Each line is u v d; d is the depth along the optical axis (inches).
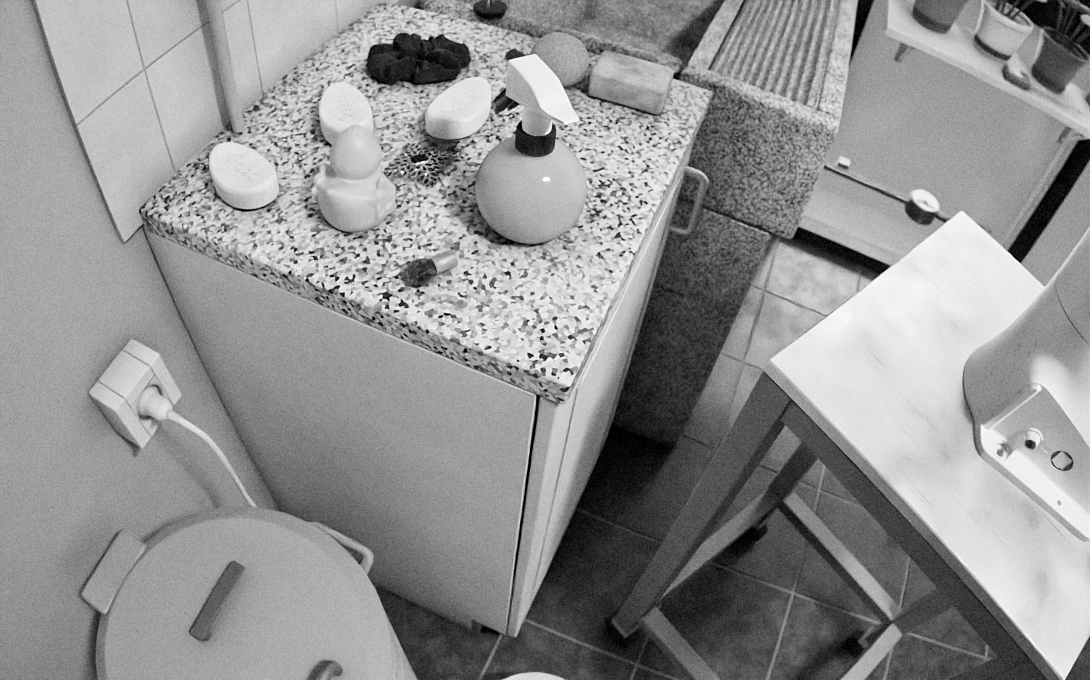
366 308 23.01
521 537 32.59
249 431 37.51
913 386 23.27
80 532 27.12
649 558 55.24
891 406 22.68
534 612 51.92
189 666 24.38
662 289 47.38
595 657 50.26
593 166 27.72
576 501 51.31
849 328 24.50
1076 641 17.85
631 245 25.37
